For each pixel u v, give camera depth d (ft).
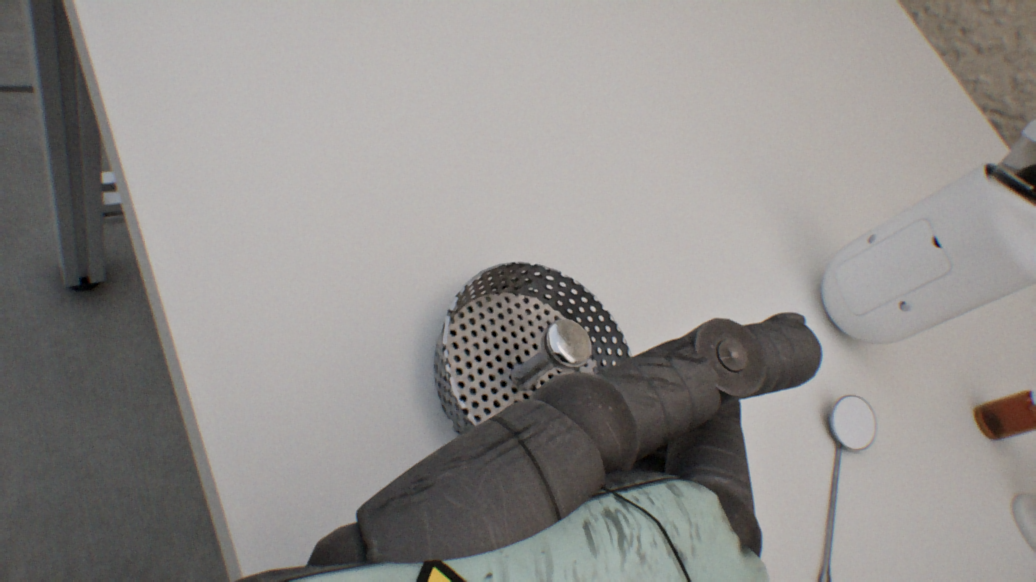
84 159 2.335
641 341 0.946
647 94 1.264
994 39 2.464
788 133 1.472
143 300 3.215
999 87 2.474
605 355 0.860
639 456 0.396
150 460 2.913
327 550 0.308
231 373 0.652
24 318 2.935
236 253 0.714
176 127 0.750
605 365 0.860
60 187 2.410
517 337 0.831
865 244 1.119
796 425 1.023
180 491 2.913
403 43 0.999
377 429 0.697
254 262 0.719
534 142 1.038
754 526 0.354
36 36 1.829
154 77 0.766
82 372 2.946
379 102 0.919
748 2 1.710
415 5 1.055
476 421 0.758
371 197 0.836
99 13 0.771
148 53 0.777
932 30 2.624
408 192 0.868
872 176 1.578
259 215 0.748
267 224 0.748
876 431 1.114
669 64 1.359
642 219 1.078
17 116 3.338
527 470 0.325
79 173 2.439
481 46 1.088
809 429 1.033
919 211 1.047
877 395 1.164
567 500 0.326
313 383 0.687
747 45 1.584
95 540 2.687
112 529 2.731
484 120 1.006
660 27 1.416
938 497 1.111
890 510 1.036
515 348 0.832
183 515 2.876
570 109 1.124
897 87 1.949
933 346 1.339
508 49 1.119
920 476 1.114
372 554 0.296
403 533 0.299
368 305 0.761
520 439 0.341
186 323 0.654
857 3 2.137
